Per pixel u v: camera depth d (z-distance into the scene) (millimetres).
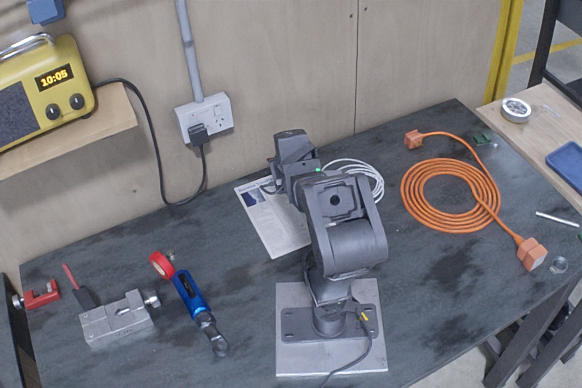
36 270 1116
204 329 970
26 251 1134
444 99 1480
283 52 1113
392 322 988
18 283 1185
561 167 1249
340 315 931
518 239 1069
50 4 605
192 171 1224
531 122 1384
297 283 1054
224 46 1035
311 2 1055
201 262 1116
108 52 920
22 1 759
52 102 806
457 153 1308
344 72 1234
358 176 671
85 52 896
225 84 1101
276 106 1210
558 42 3397
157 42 957
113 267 1116
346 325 963
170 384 919
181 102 1079
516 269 1049
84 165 1064
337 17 1112
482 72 1479
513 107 1388
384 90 1339
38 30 815
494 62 1544
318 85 1225
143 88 1012
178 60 1007
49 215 1102
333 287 783
